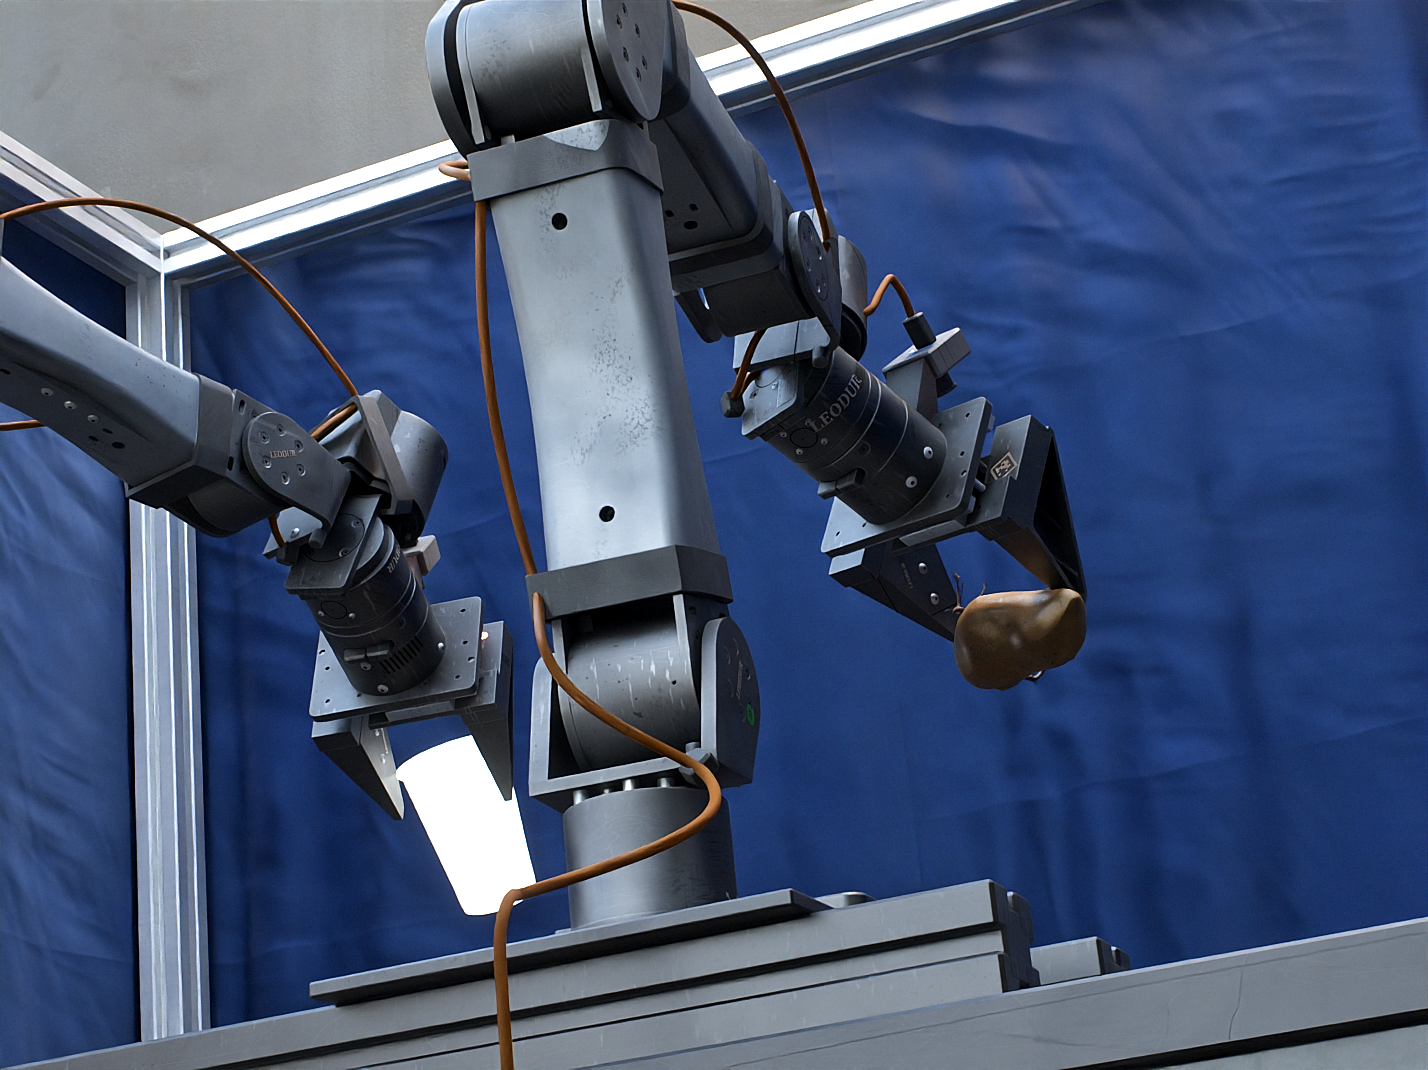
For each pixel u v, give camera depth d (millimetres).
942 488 1378
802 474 2004
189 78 2479
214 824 2149
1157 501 1880
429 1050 943
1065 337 1949
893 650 1935
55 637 2101
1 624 2029
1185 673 1836
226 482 1427
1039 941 1830
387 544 1486
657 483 1033
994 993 854
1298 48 1931
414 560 1582
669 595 1079
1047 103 2012
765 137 2102
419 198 2182
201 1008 2075
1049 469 1411
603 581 1023
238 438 1425
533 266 1058
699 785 984
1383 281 1858
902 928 873
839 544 1420
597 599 1022
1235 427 1880
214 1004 2099
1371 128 1894
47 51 2571
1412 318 1843
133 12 2535
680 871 977
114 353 1369
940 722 1908
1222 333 1904
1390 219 1869
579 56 1046
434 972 925
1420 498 1804
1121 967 988
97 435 1387
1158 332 1917
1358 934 798
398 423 1534
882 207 2046
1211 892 1786
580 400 1052
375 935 2050
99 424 1378
